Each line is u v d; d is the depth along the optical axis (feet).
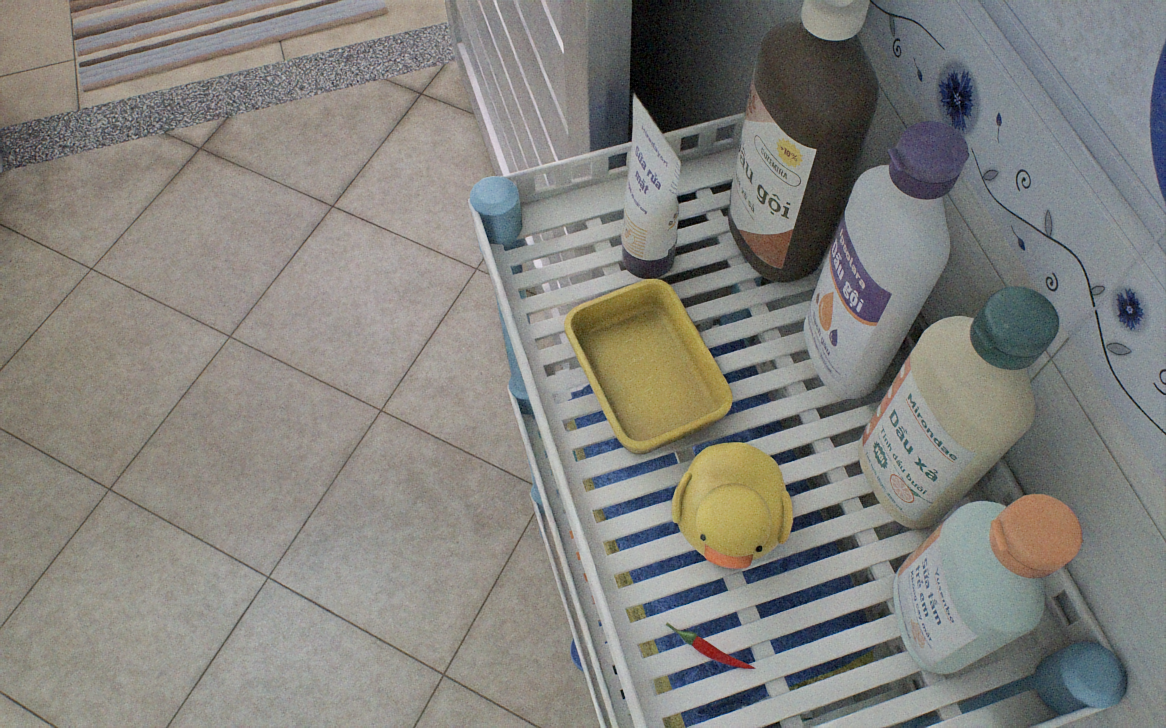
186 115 5.890
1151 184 1.360
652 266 2.247
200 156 5.733
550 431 1.994
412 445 4.812
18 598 4.475
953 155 1.542
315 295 5.248
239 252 5.394
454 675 4.276
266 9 6.294
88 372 5.043
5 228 5.501
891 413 1.819
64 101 5.963
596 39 2.243
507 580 4.477
